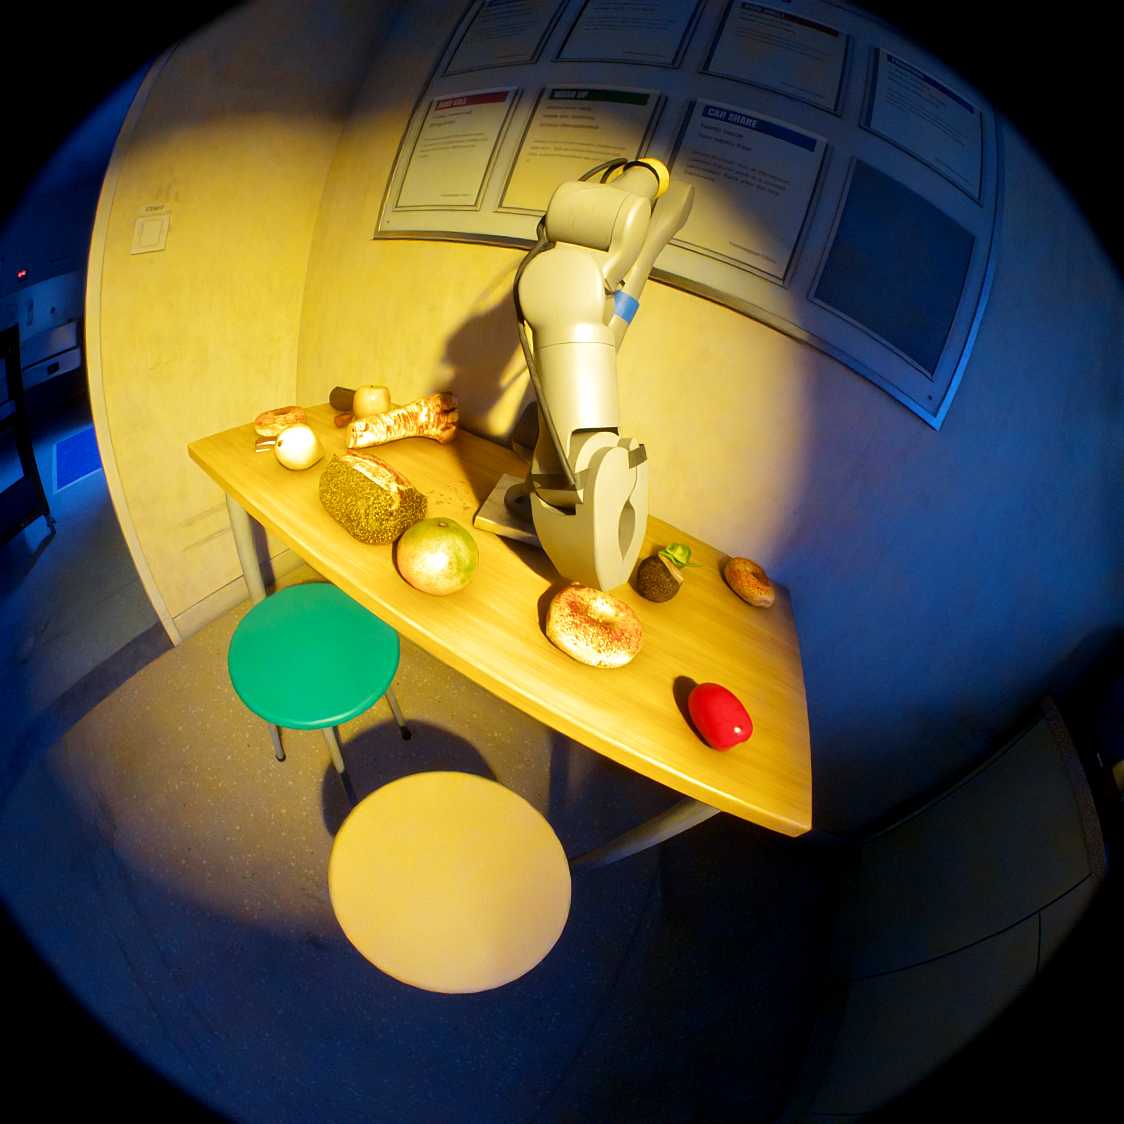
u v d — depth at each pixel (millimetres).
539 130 370
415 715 983
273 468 445
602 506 274
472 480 562
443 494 508
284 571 1194
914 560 467
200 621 895
